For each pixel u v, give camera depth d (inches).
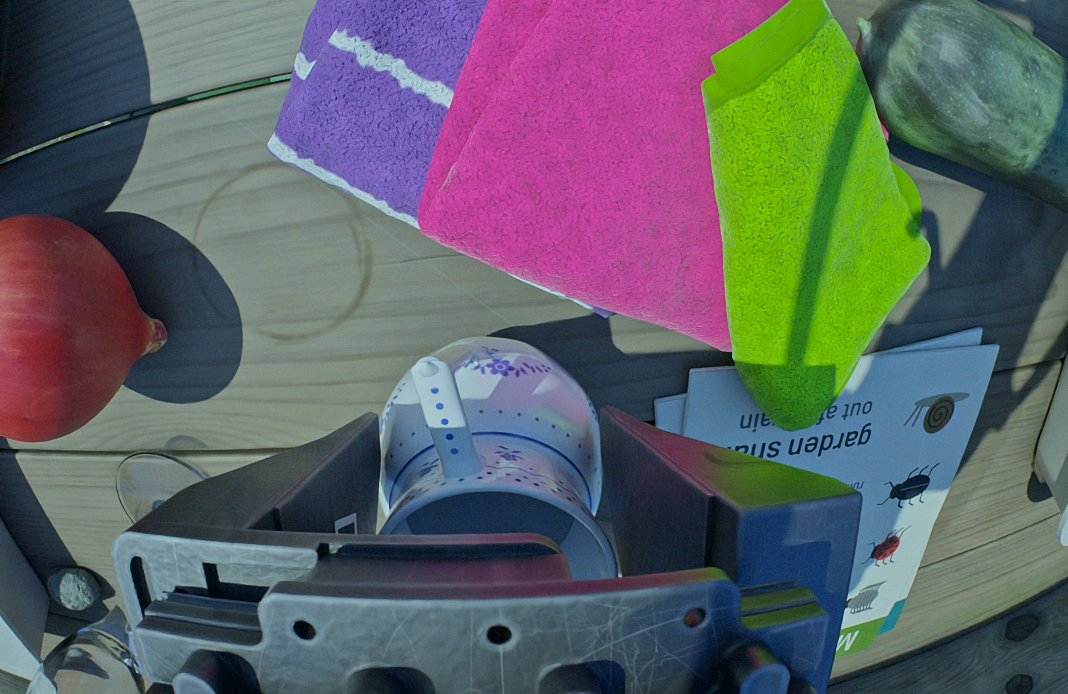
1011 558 12.19
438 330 7.88
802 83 5.35
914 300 8.30
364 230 7.21
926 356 8.49
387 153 6.21
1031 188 6.16
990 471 10.34
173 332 7.52
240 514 2.98
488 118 5.88
